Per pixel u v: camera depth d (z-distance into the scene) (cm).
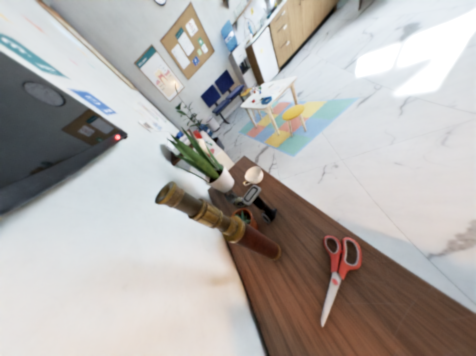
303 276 37.5
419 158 98.1
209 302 31.5
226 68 342.1
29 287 17.6
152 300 23.6
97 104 64.0
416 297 28.8
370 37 209.6
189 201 19.3
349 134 135.4
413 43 160.4
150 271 26.3
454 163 90.1
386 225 86.3
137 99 149.8
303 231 43.6
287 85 165.0
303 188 128.6
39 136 24.4
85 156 27.2
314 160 139.9
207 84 340.3
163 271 28.1
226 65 339.4
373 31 213.6
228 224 25.7
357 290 31.9
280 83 181.1
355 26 252.5
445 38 144.2
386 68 159.9
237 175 81.6
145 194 40.9
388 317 28.9
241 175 79.4
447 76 122.5
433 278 71.7
